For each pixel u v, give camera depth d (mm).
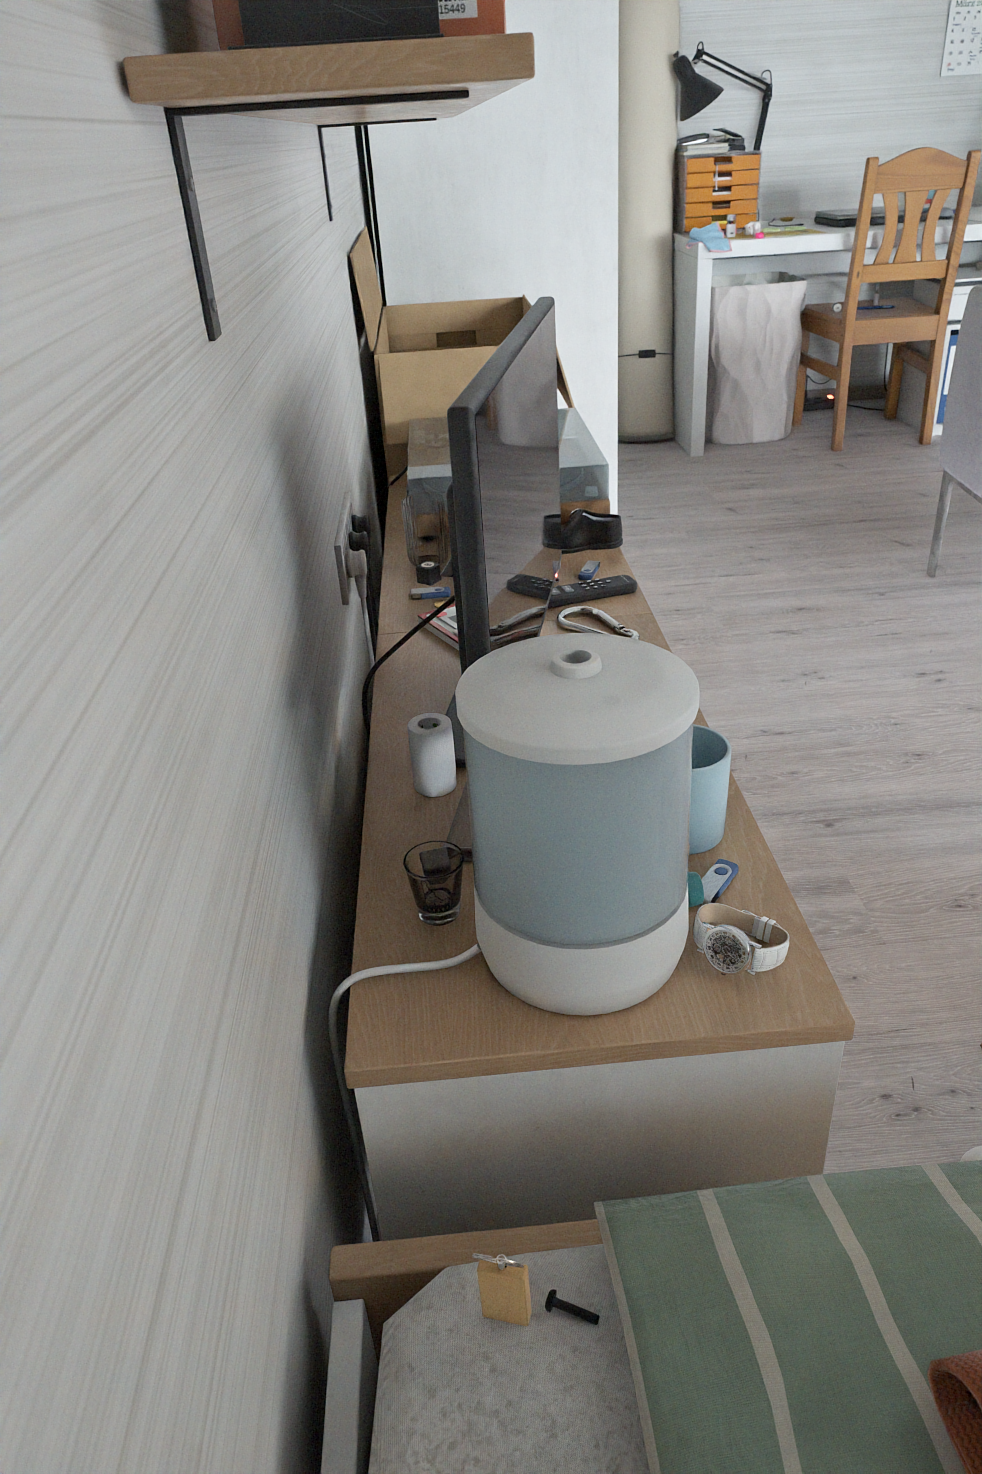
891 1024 1415
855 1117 1288
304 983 816
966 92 3888
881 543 2972
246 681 693
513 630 943
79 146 443
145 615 481
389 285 2599
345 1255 710
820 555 2918
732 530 3133
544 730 647
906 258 3483
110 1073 388
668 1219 638
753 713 2170
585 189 2522
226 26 594
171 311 577
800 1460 512
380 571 2071
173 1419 426
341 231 1816
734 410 3892
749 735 2094
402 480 1991
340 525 1346
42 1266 319
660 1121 795
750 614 2600
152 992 445
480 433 754
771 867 908
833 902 1639
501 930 749
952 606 2574
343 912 1082
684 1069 767
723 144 3601
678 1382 552
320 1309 767
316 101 602
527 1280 598
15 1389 295
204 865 547
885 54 3806
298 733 890
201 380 636
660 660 712
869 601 2628
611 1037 749
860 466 3619
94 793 396
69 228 422
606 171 2505
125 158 512
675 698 673
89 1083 368
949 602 2596
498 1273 593
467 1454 558
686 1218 637
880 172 3314
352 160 2290
